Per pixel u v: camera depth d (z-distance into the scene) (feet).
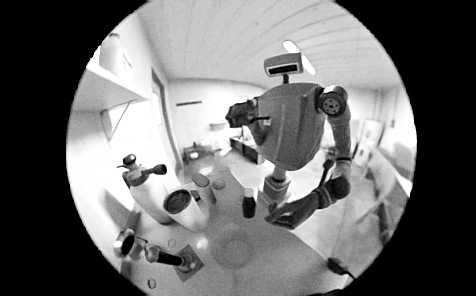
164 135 4.571
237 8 0.869
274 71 1.116
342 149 0.838
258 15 1.118
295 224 0.435
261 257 0.493
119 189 0.571
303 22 0.989
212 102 7.878
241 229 0.797
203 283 0.243
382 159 1.248
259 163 7.096
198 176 1.011
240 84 8.724
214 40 2.316
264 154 1.705
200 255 0.491
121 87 0.299
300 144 1.124
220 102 8.315
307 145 1.051
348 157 0.838
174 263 0.262
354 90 4.107
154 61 1.990
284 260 0.425
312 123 0.956
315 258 0.341
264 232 0.742
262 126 1.767
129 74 0.448
